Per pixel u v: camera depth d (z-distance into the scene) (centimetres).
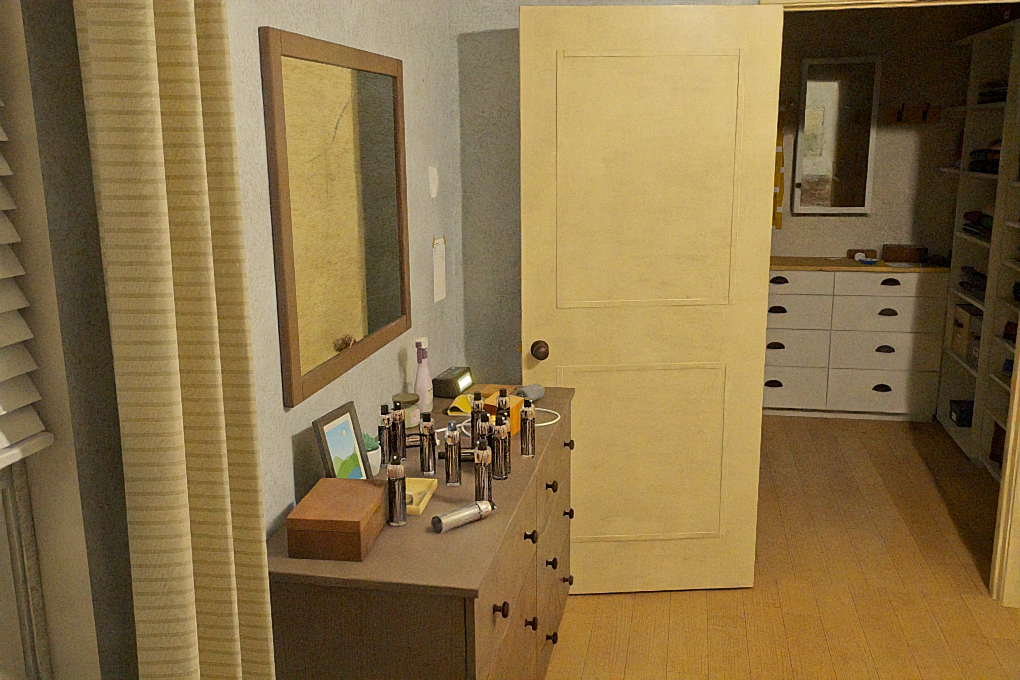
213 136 132.7
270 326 191.7
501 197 329.3
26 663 138.4
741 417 323.0
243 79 177.0
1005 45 472.2
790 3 297.4
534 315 310.3
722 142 301.8
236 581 147.7
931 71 520.8
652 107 297.9
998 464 441.1
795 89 536.6
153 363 122.5
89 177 133.1
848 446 490.9
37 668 139.4
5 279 124.9
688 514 329.7
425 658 175.6
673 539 331.4
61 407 130.8
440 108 312.9
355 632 177.4
